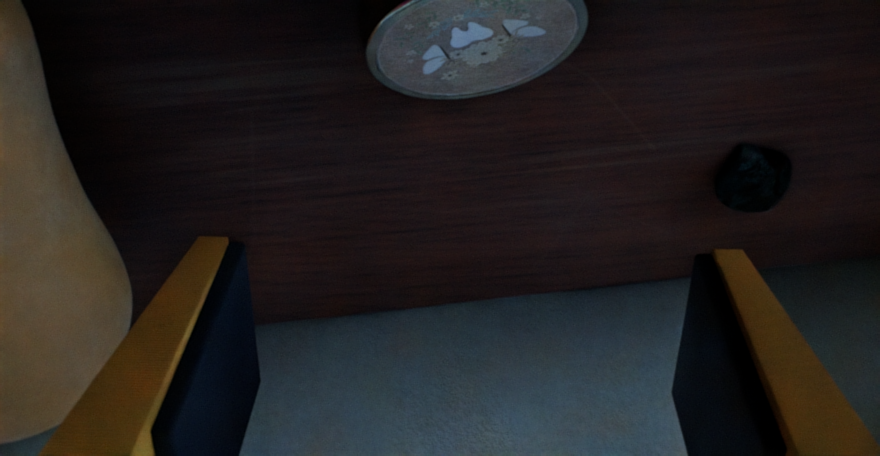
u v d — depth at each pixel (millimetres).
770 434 86
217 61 226
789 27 246
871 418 324
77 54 218
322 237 292
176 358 93
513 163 275
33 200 200
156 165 253
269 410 318
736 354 95
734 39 246
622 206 302
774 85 264
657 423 320
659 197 301
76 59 219
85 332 219
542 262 323
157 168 254
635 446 315
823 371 91
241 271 111
